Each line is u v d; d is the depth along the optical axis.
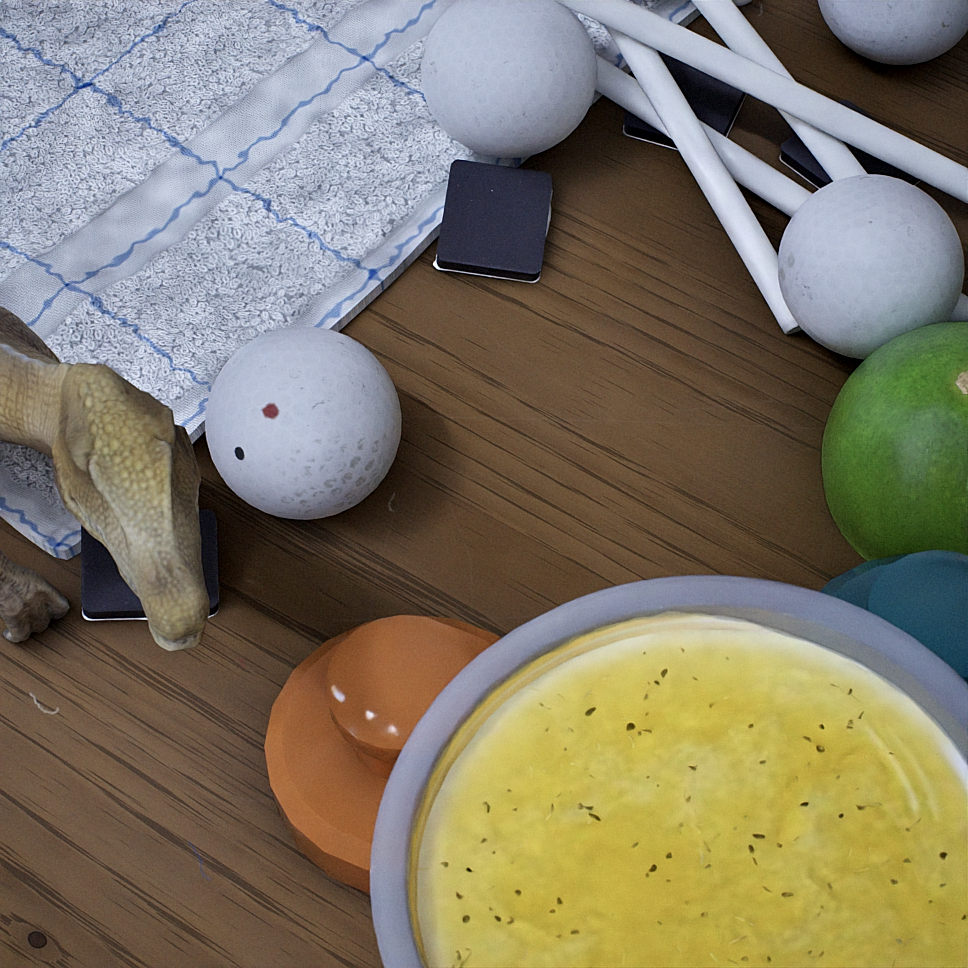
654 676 0.346
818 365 0.543
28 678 0.504
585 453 0.532
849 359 0.543
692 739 0.340
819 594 0.345
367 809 0.462
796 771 0.336
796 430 0.533
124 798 0.488
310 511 0.505
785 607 0.344
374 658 0.453
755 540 0.517
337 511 0.509
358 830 0.460
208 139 0.584
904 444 0.490
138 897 0.475
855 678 0.344
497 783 0.337
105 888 0.476
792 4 0.608
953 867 0.327
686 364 0.544
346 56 0.598
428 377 0.545
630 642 0.349
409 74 0.593
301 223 0.567
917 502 0.490
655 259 0.562
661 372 0.543
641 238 0.566
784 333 0.548
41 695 0.502
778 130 0.584
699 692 0.344
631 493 0.525
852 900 0.325
